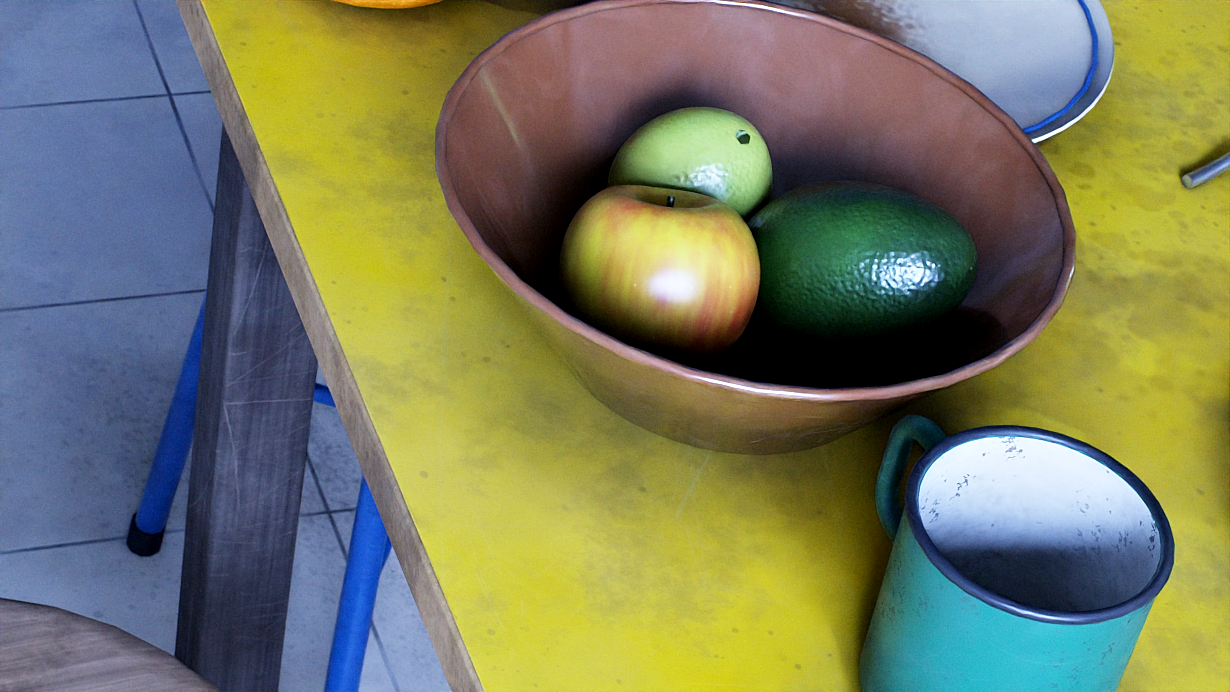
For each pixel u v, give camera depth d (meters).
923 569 0.882
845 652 0.955
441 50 1.178
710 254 0.990
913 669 0.900
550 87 1.071
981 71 1.227
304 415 1.433
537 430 1.012
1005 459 0.930
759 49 1.105
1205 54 1.280
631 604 0.955
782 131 1.106
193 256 2.217
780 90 1.106
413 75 1.161
